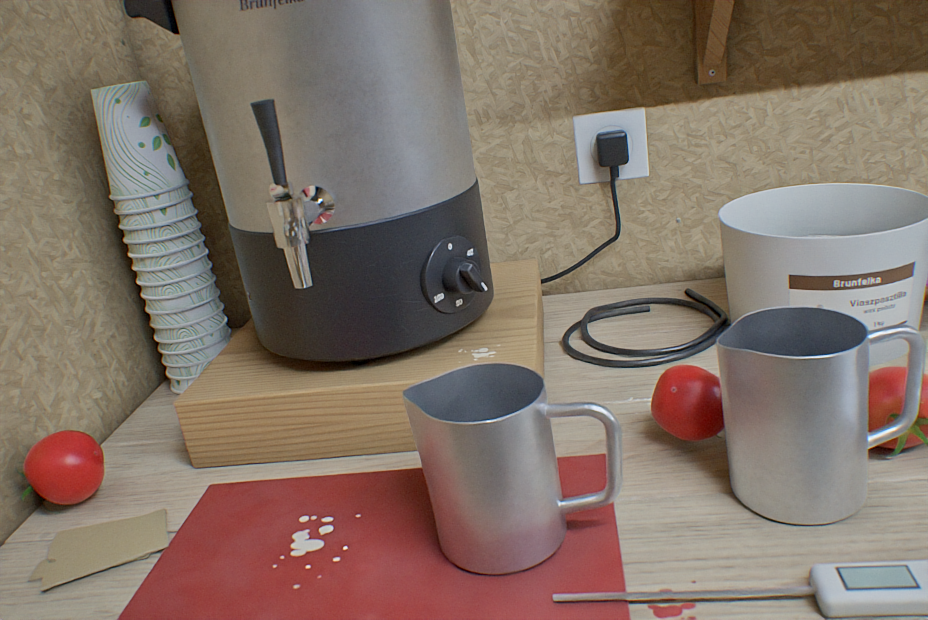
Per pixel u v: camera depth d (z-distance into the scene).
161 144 0.788
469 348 0.697
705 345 0.779
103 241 0.825
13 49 0.717
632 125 0.909
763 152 0.910
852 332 0.523
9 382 0.668
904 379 0.561
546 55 0.890
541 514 0.503
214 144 0.658
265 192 0.634
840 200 0.814
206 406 0.677
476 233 0.712
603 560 0.508
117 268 0.845
